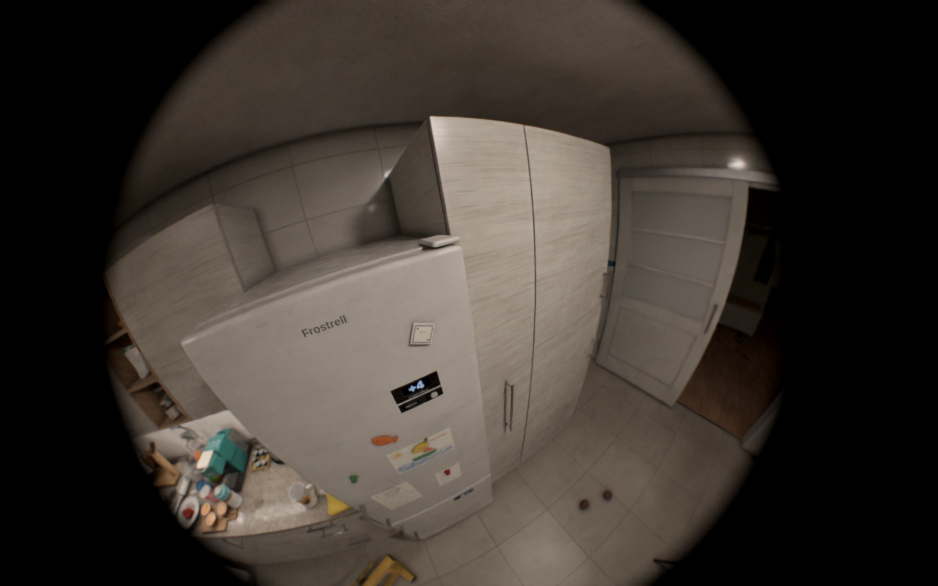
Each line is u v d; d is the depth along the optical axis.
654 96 0.457
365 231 0.894
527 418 0.997
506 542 0.860
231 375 0.257
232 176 0.548
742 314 1.442
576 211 0.660
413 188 0.599
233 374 0.258
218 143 0.379
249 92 0.272
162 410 0.403
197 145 0.318
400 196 0.769
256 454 0.788
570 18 0.216
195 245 0.367
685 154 0.792
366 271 0.331
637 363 1.622
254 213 0.627
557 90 0.580
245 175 0.576
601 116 0.782
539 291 0.687
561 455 1.338
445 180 0.428
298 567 0.639
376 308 0.353
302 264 0.712
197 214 0.347
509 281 0.606
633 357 1.657
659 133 0.848
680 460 0.867
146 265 0.279
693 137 0.685
